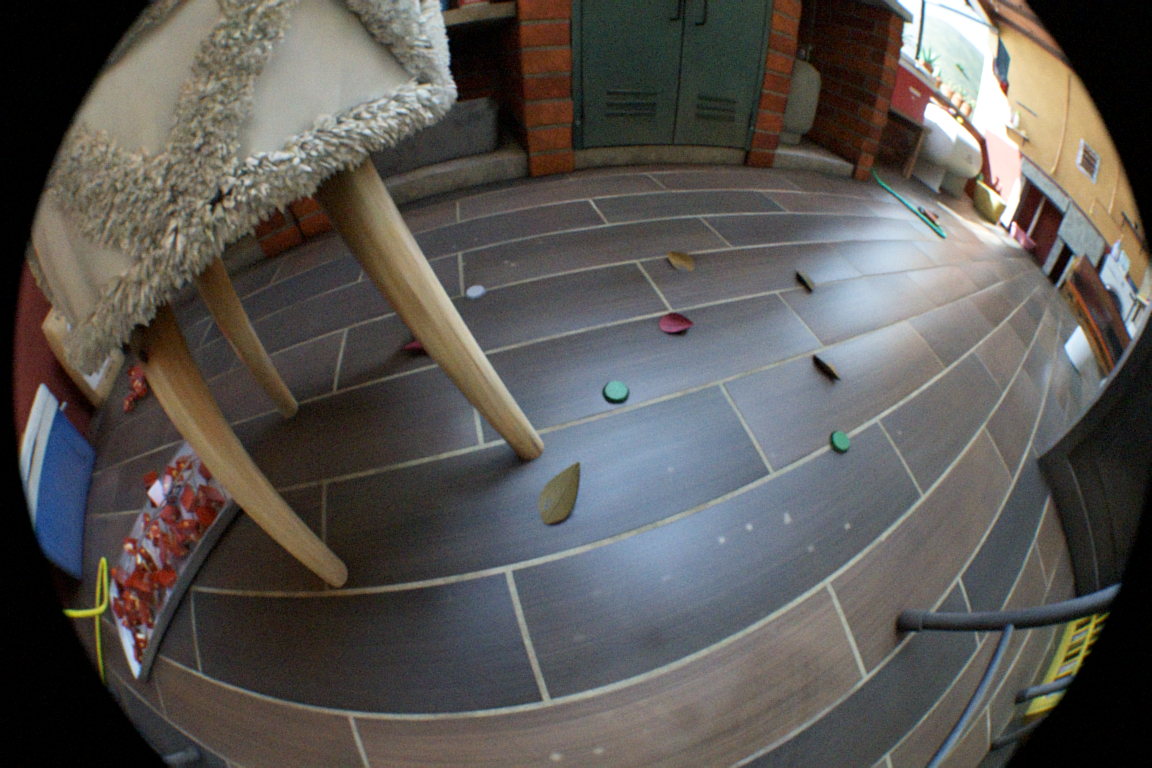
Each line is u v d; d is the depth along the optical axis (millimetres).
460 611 264
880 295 559
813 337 476
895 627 215
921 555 259
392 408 400
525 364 443
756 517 318
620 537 313
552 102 695
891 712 147
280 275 623
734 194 797
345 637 229
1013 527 232
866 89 793
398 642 237
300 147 81
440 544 303
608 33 577
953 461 328
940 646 176
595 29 563
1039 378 418
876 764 104
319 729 151
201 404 128
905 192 1163
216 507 273
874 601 241
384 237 168
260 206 78
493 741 185
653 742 186
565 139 780
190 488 268
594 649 247
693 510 328
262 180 72
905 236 780
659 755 176
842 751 136
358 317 508
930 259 709
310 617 234
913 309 540
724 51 646
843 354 455
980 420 364
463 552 300
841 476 337
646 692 219
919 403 395
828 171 1054
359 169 140
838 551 284
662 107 765
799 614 250
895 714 143
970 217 1294
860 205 880
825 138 1123
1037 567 163
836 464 347
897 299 556
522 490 342
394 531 307
